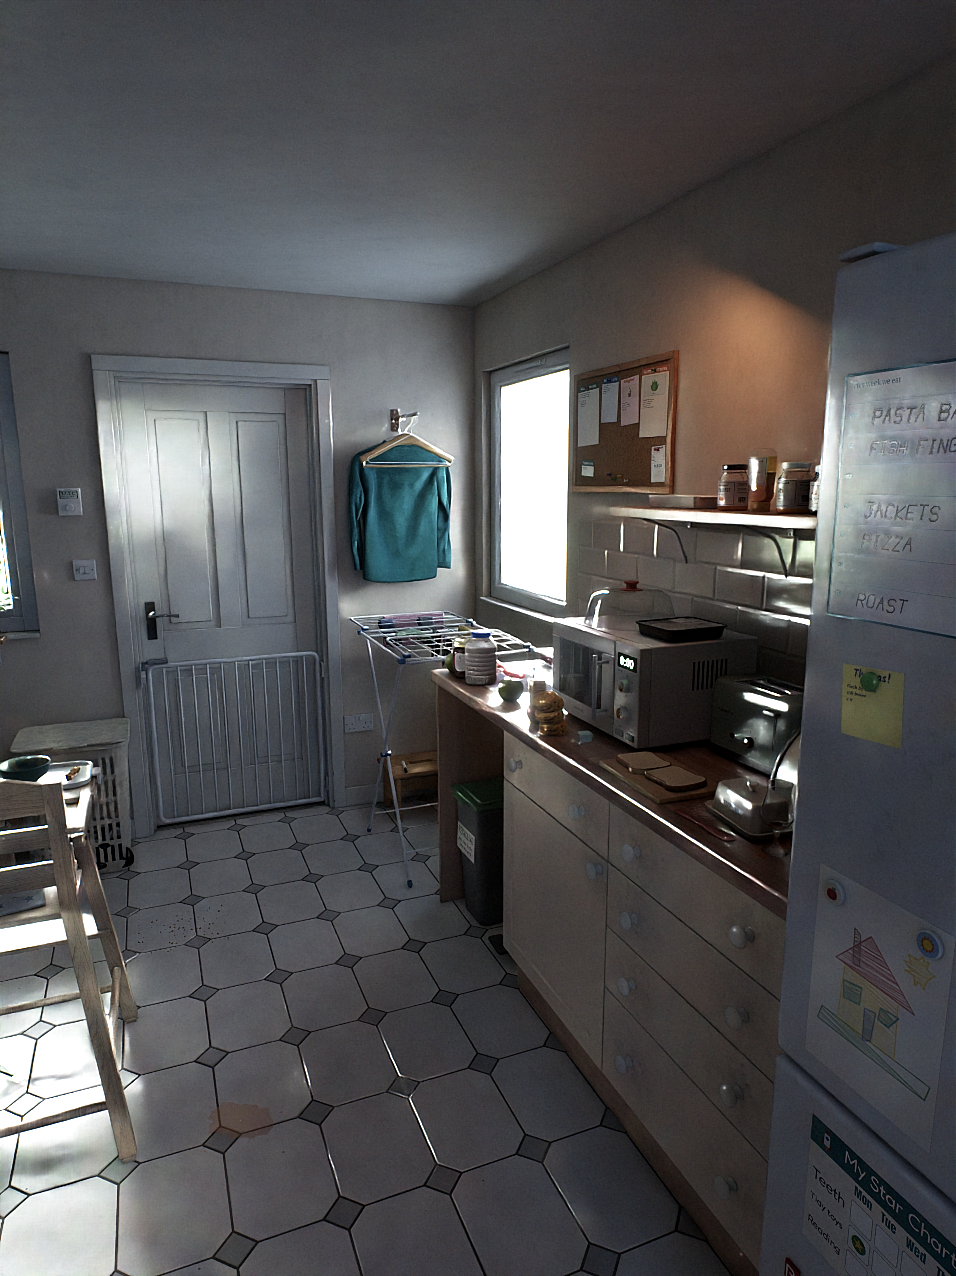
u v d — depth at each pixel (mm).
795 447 2023
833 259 1870
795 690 1909
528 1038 2346
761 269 2083
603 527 2884
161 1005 2501
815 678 1132
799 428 2006
